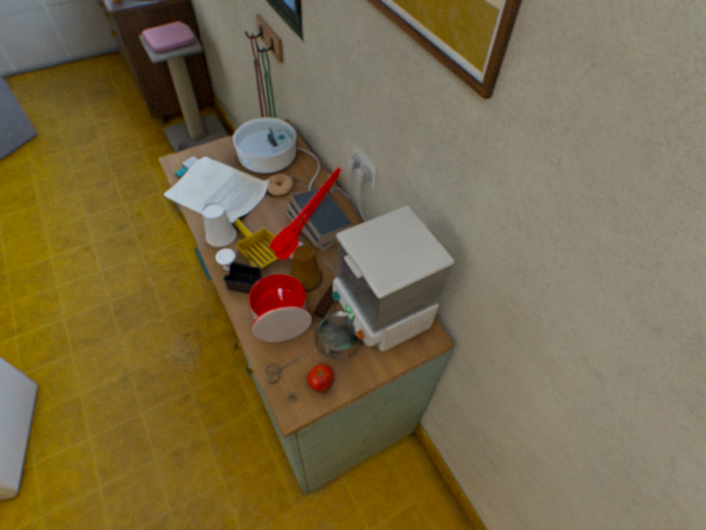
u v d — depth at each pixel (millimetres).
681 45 494
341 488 1716
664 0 492
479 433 1328
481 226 939
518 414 1092
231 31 2055
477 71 769
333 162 1546
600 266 705
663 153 555
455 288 1132
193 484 1710
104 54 3413
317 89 1431
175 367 1979
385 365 1158
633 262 650
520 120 737
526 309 911
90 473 1722
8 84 3157
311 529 1634
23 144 2798
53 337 2046
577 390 865
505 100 750
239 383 1945
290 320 1125
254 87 2067
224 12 2039
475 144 859
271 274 1313
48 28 3125
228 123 2871
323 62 1317
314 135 1611
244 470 1743
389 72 1028
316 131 1578
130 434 1809
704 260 560
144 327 2088
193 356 2011
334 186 1531
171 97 2837
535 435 1060
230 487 1707
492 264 955
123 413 1857
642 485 806
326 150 1562
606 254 687
